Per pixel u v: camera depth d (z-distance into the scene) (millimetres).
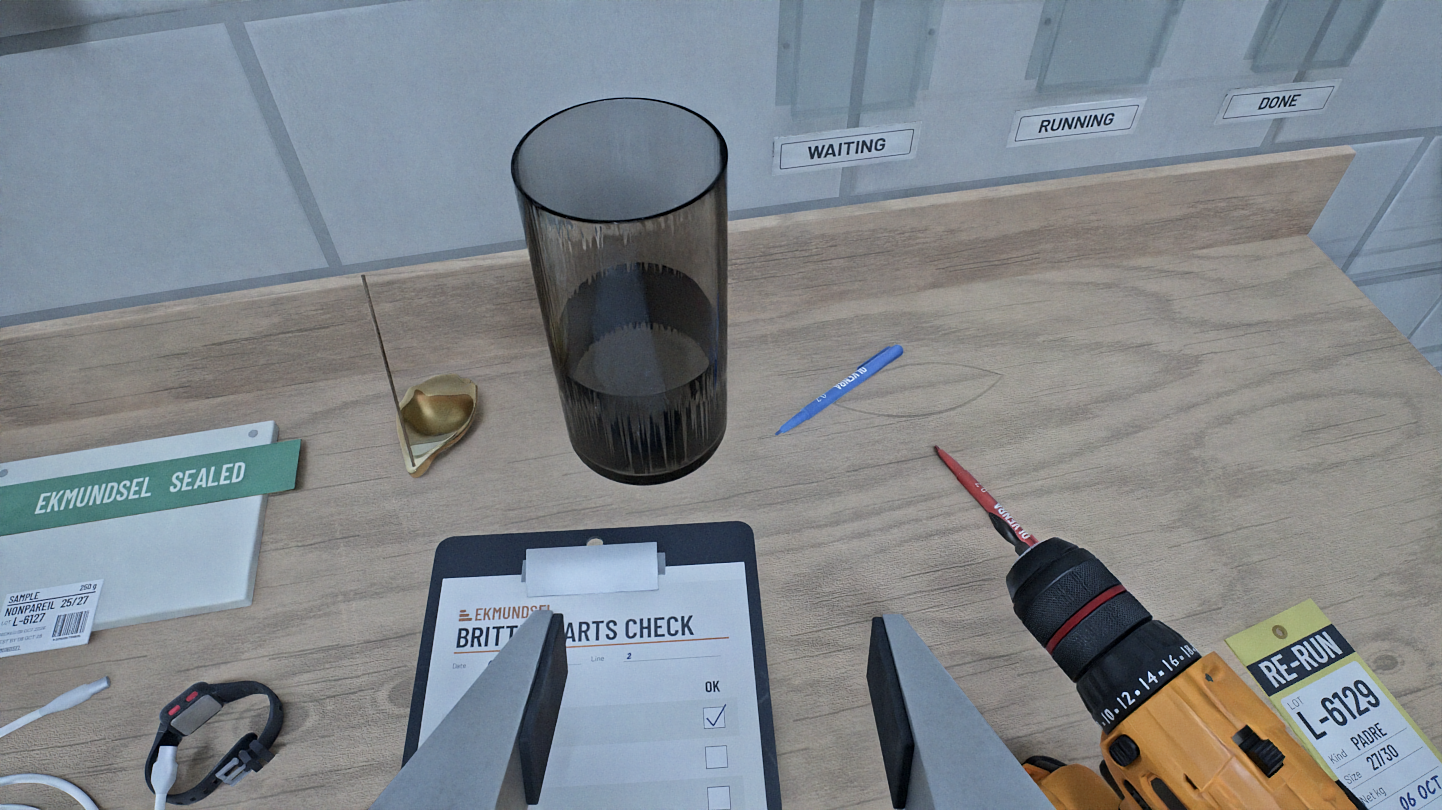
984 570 600
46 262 598
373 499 641
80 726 524
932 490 645
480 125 596
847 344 746
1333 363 730
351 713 534
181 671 550
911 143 681
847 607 583
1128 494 641
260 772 508
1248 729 312
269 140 570
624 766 509
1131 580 594
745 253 712
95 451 655
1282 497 638
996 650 561
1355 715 525
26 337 620
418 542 617
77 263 604
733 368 728
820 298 769
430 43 546
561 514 632
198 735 522
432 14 532
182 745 518
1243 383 715
